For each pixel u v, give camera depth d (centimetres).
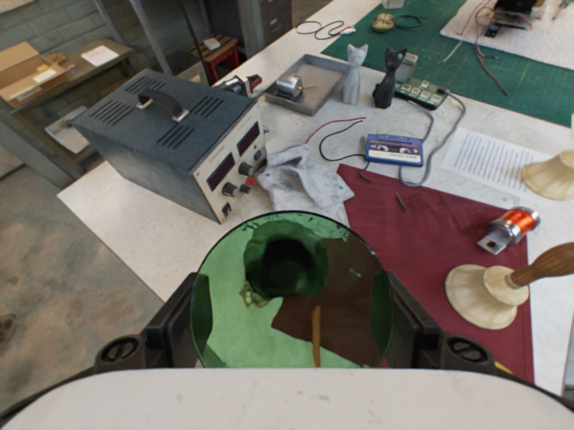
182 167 29.8
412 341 7.8
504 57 61.1
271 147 49.8
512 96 53.2
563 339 29.7
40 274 130.1
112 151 36.8
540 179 40.0
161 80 40.3
